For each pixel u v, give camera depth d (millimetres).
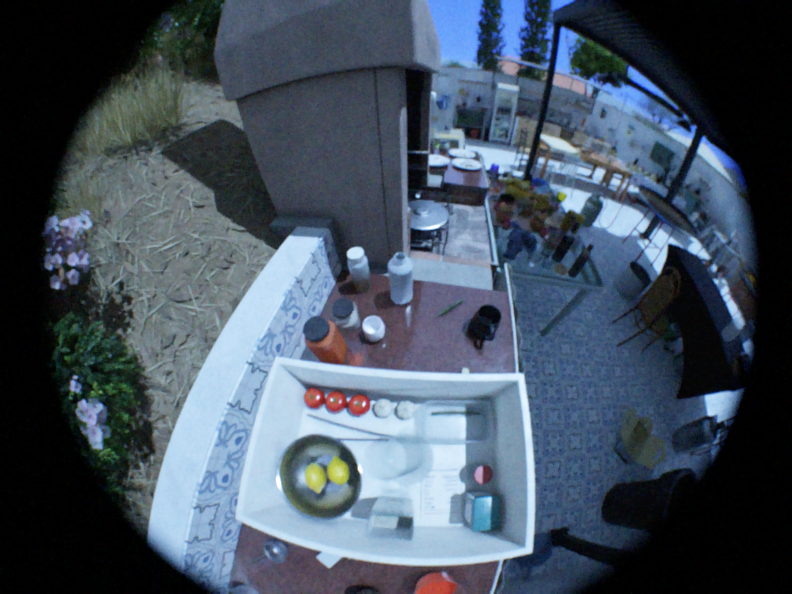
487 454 500
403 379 469
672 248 1418
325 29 330
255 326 540
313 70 420
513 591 430
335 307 734
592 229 2771
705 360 823
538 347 1672
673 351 1359
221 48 334
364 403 566
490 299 854
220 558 213
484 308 751
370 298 877
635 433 1035
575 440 1152
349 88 477
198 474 284
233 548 275
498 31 4463
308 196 791
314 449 503
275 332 574
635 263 1864
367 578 284
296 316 674
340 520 376
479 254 1260
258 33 319
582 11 646
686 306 1191
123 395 293
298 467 463
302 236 783
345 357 720
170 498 219
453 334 764
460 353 717
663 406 1088
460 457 503
